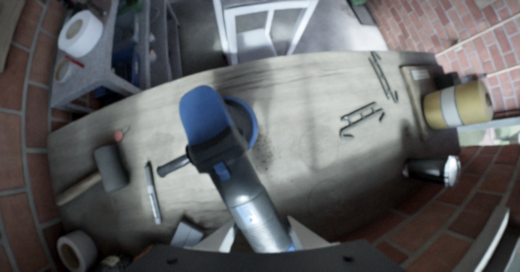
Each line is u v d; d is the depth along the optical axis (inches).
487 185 7.97
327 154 13.09
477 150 14.24
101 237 10.17
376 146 13.75
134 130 11.54
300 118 13.08
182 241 10.46
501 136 76.46
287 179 12.54
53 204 9.59
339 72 13.93
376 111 14.08
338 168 13.10
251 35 36.69
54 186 9.78
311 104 13.30
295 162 12.74
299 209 12.47
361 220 12.99
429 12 32.49
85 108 16.81
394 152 13.99
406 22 42.96
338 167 13.11
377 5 51.96
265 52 36.63
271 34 50.97
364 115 13.85
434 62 16.64
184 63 46.95
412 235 9.11
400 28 46.82
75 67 11.76
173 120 12.00
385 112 13.90
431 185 13.86
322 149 13.08
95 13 12.45
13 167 6.14
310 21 53.43
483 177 9.24
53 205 9.56
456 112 9.94
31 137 8.48
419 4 34.47
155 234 10.98
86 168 10.61
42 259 6.18
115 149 10.34
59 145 10.27
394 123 14.28
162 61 32.30
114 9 13.49
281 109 12.98
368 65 14.50
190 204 11.60
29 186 7.45
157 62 32.15
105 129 11.18
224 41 39.18
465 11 21.27
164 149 11.73
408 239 8.97
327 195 12.81
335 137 13.30
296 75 13.38
